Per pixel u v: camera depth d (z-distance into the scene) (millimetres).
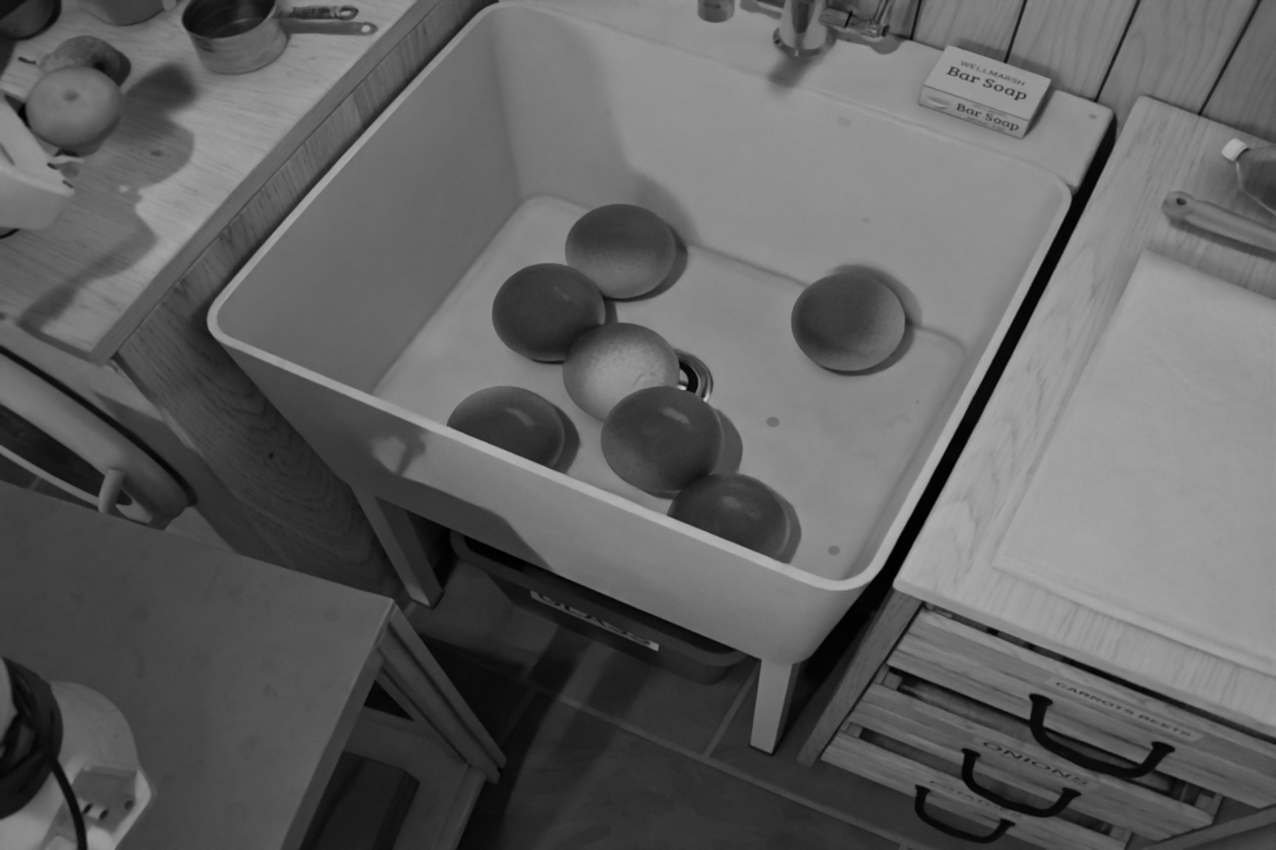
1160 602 873
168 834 903
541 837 1659
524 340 1291
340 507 1493
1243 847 1176
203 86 1050
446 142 1246
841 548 1262
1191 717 970
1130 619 871
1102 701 1000
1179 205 983
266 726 944
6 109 824
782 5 1124
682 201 1366
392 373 1356
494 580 1677
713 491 1180
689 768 1704
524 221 1451
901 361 1363
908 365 1360
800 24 1125
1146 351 971
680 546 977
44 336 944
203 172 1004
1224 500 912
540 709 1744
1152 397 952
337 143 1105
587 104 1290
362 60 1071
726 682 1762
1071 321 991
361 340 1275
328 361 1235
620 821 1670
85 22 1095
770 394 1344
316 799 959
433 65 1162
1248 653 858
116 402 1211
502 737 1727
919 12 1159
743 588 1013
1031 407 955
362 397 994
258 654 972
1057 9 1077
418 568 1659
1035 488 916
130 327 960
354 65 1064
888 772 1544
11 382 1235
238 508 1295
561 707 1745
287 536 1398
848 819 1671
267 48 1043
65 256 966
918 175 1173
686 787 1692
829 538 1267
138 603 991
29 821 818
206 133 1024
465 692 1755
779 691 1378
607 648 1786
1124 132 1086
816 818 1671
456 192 1311
